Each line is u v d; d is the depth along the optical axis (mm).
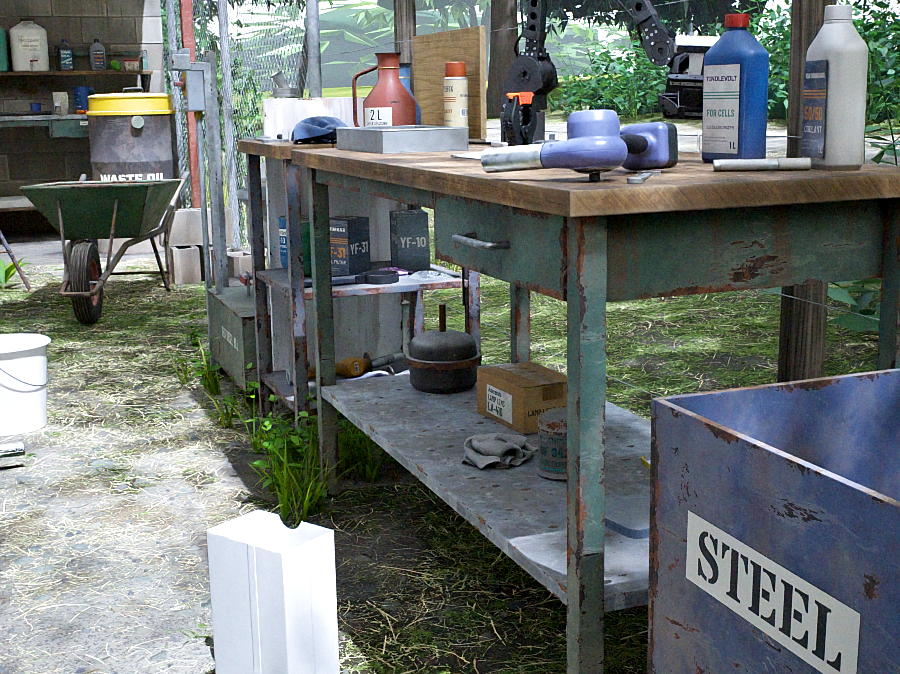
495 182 1699
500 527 1920
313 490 2821
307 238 3414
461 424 2524
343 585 2414
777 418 1523
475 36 3229
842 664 1160
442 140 2566
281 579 1696
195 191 7611
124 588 2421
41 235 8879
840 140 1714
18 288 6385
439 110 3533
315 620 1755
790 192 1602
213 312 4233
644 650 2108
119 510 2884
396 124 3178
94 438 3506
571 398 1600
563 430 2118
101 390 4089
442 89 3494
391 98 3168
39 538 2709
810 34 2184
